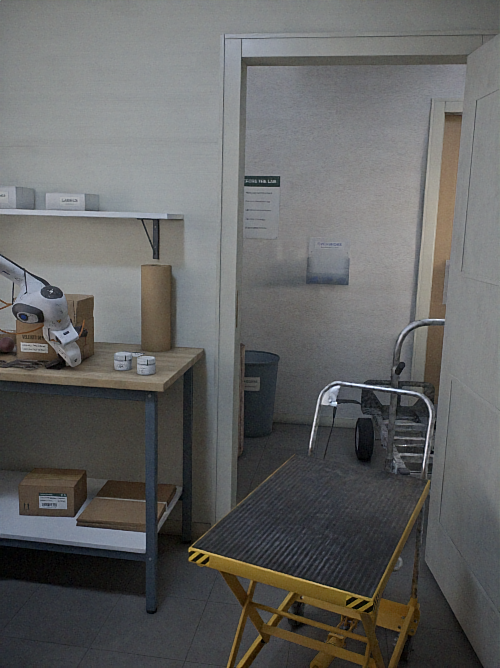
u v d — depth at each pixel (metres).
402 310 4.193
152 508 2.189
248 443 4.019
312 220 4.182
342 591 1.351
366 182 4.086
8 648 2.063
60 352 2.203
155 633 2.158
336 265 4.203
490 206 2.056
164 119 2.527
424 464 2.029
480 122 2.159
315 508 1.735
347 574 1.413
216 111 2.489
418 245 4.104
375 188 4.084
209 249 2.591
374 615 1.618
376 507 1.750
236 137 2.480
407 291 4.166
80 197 2.439
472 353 2.182
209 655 2.057
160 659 2.032
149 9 2.461
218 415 2.696
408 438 3.396
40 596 2.348
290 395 4.417
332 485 1.889
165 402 2.740
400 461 3.051
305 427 4.363
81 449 2.844
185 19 2.447
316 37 2.370
